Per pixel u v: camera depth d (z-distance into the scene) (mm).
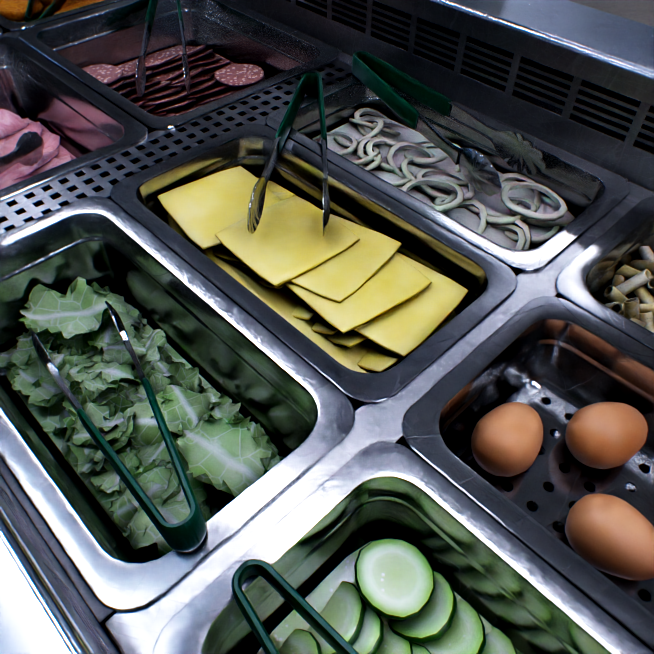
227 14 800
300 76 664
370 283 454
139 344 480
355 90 655
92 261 523
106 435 436
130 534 379
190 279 439
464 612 329
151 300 500
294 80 657
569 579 297
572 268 451
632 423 373
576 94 529
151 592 291
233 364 437
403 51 643
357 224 505
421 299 449
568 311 421
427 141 632
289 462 339
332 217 514
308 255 473
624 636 280
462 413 394
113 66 783
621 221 489
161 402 446
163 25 841
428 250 485
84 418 365
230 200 530
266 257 472
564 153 557
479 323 416
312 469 340
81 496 394
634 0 2879
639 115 499
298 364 387
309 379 379
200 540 302
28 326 477
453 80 616
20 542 221
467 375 382
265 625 328
